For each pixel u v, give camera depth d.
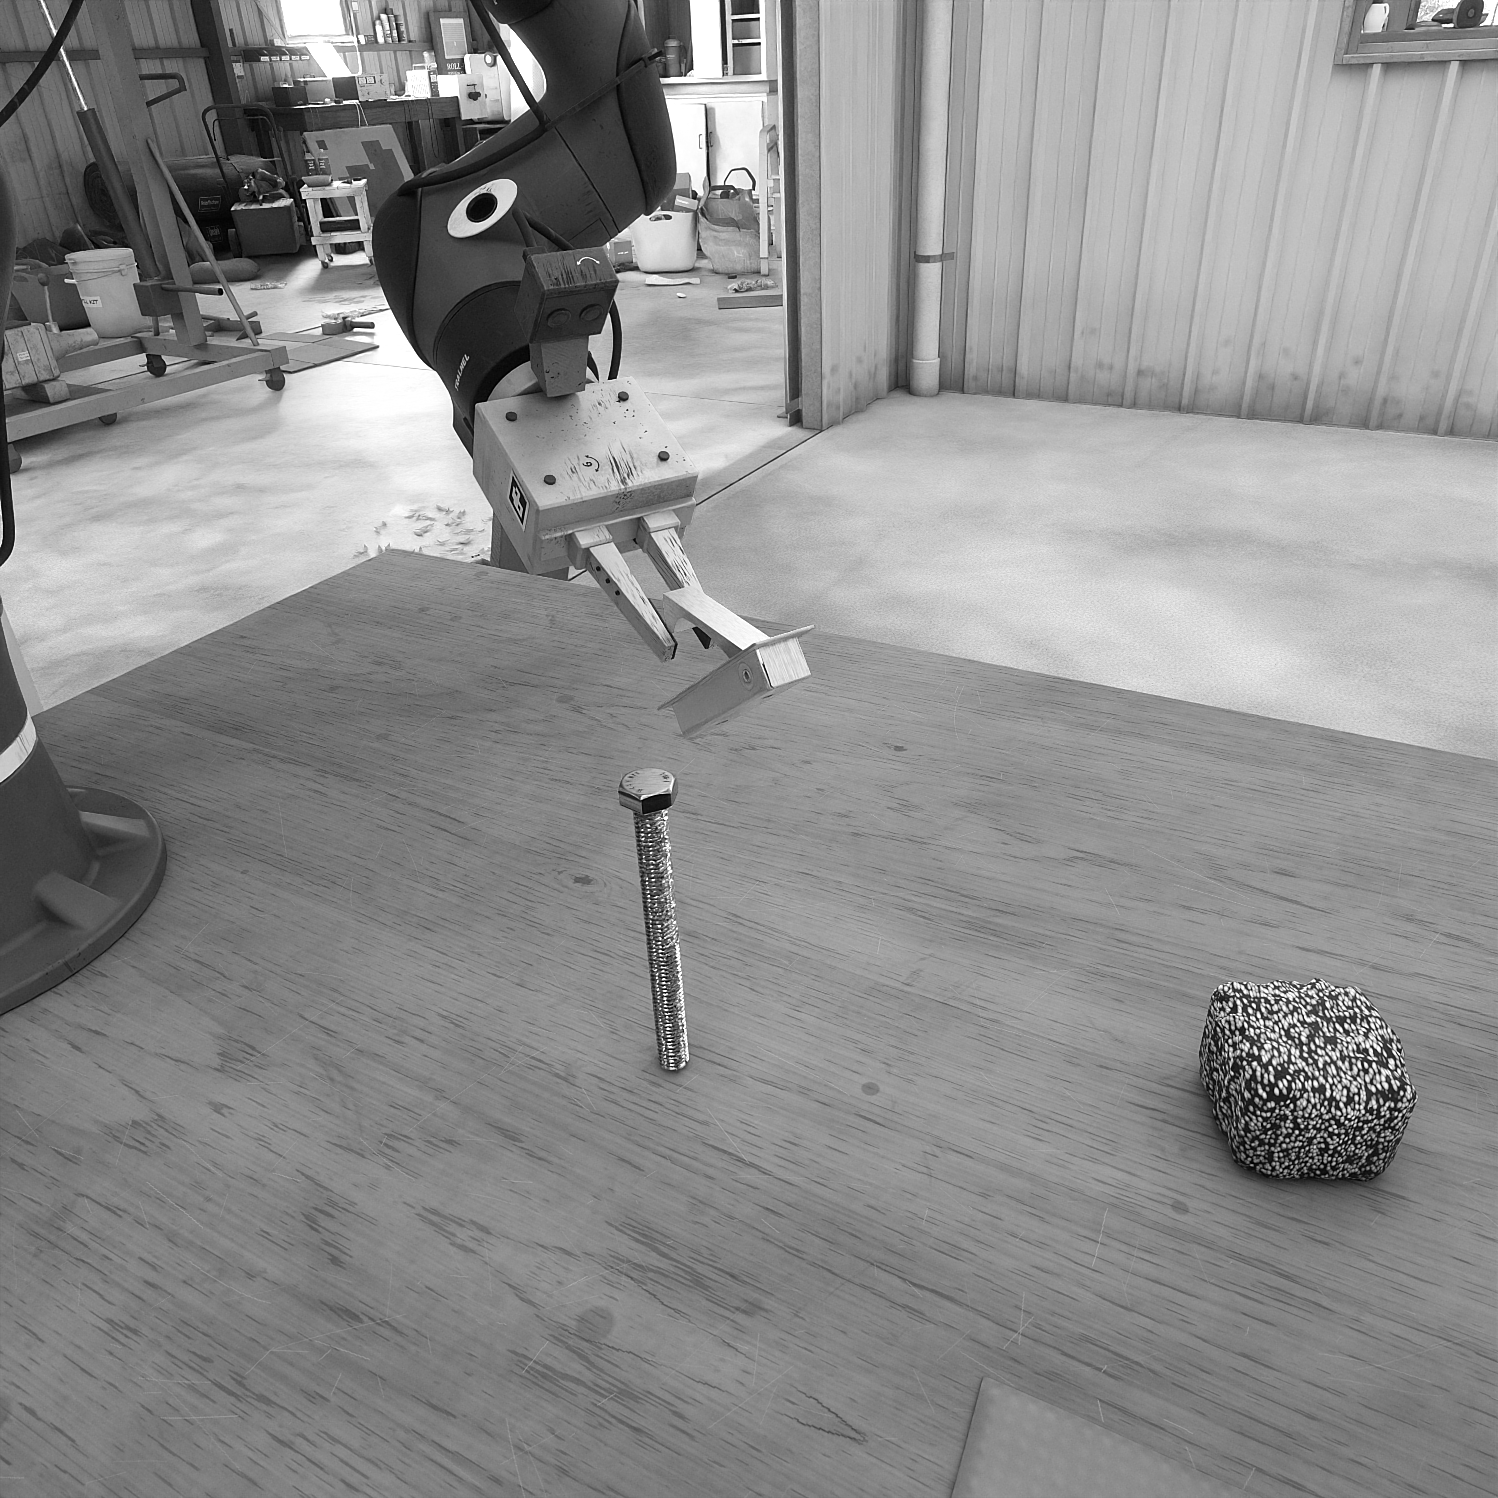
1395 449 3.555
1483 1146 0.433
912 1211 0.418
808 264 3.736
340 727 0.742
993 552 2.970
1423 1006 0.496
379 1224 0.422
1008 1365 0.368
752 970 0.531
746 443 3.879
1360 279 3.592
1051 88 3.763
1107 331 4.012
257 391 4.774
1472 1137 0.437
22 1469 0.353
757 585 2.846
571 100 0.681
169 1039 0.508
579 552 0.616
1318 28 3.364
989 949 0.537
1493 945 0.526
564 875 0.598
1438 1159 0.429
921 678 0.768
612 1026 0.504
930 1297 0.389
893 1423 0.354
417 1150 0.450
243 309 6.436
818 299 3.772
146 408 4.599
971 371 4.283
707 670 0.790
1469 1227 0.404
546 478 0.610
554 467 0.618
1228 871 0.580
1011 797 0.644
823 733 0.712
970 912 0.560
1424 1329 0.374
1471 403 3.599
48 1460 0.355
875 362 4.231
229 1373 0.376
